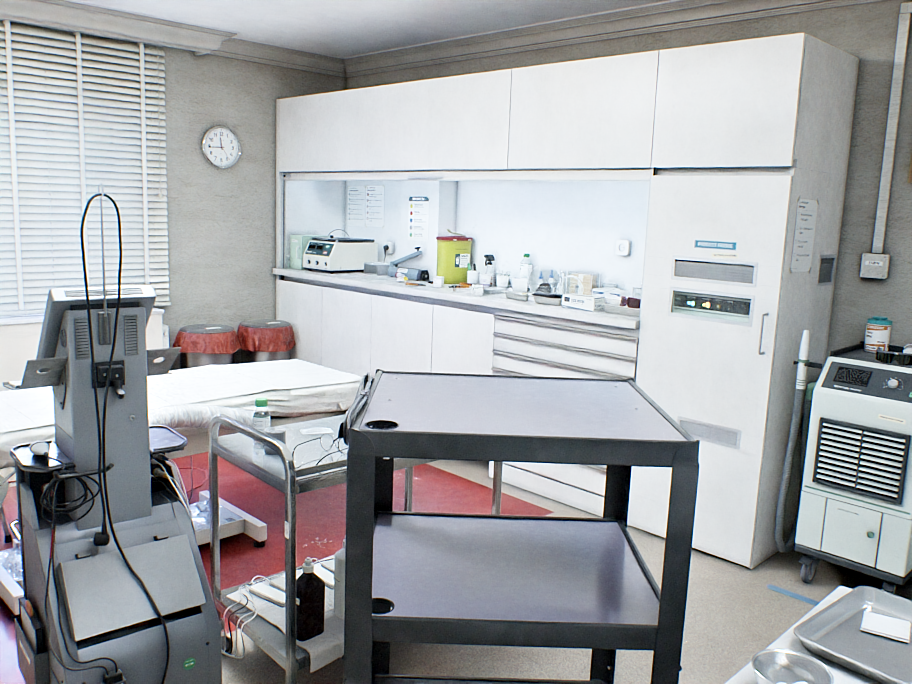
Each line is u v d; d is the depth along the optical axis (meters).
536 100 3.922
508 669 2.570
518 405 1.741
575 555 1.885
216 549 2.529
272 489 4.108
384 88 4.722
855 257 3.499
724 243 3.301
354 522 1.510
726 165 3.255
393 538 1.943
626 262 4.317
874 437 2.991
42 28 4.439
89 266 4.745
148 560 2.053
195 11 4.492
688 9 3.897
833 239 3.486
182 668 2.035
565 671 2.570
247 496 3.996
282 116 5.512
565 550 1.911
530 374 4.116
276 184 5.643
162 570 2.058
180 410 2.903
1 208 4.360
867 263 3.426
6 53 4.254
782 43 3.045
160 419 2.848
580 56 4.433
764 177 3.155
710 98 3.276
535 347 4.075
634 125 3.543
